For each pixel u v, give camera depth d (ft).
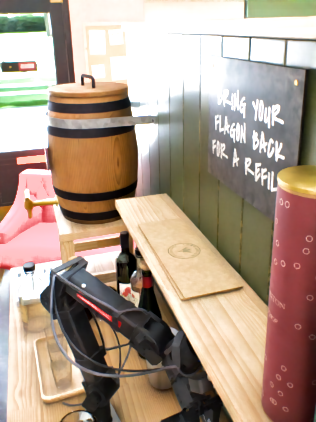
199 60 3.432
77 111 4.720
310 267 1.654
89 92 4.675
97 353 3.522
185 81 3.787
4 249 10.502
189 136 3.864
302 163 2.289
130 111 5.112
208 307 2.831
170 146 4.430
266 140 2.547
